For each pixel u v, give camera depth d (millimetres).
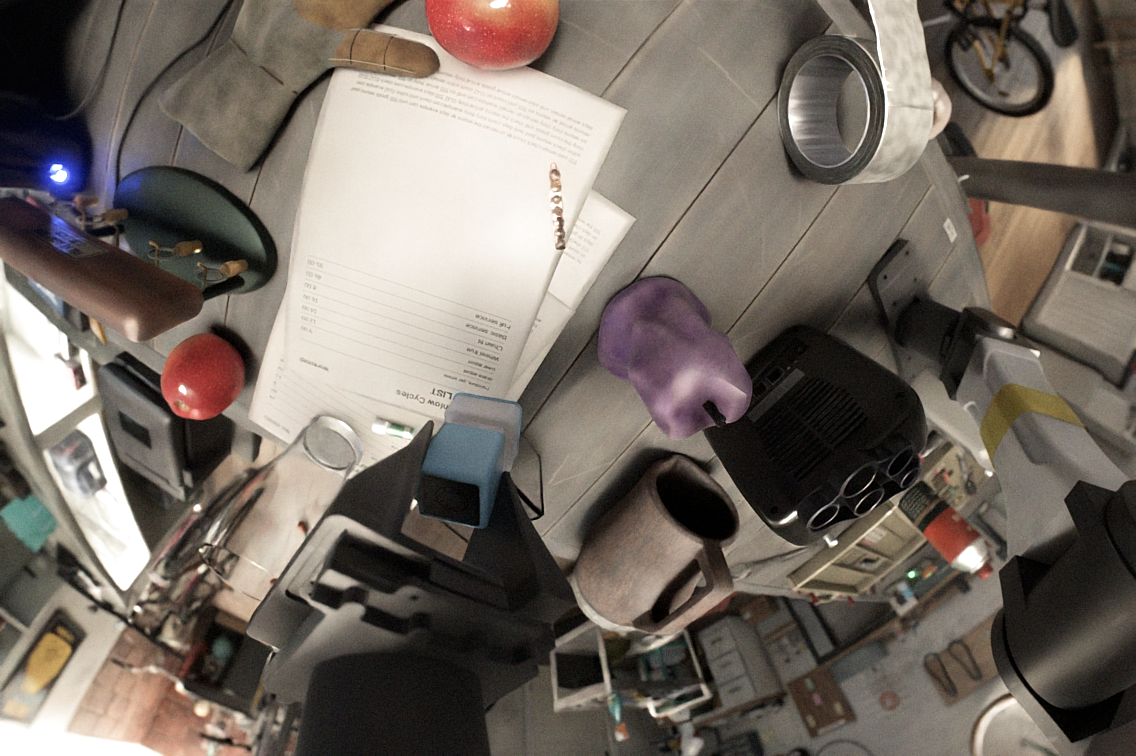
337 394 274
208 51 121
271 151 174
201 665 1767
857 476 181
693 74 191
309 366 258
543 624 105
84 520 723
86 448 545
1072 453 77
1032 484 92
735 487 401
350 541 75
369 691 59
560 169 217
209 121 134
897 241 268
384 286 237
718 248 257
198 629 2079
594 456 343
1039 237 1224
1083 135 836
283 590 73
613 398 313
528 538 136
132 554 848
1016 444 114
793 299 287
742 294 279
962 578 1400
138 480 1023
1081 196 179
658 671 2978
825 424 215
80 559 492
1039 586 63
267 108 144
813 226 255
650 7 165
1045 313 1369
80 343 276
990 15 439
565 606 118
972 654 1181
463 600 81
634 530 285
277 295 226
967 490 541
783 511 203
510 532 141
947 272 292
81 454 526
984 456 245
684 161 223
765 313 290
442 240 229
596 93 194
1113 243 900
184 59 116
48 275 66
